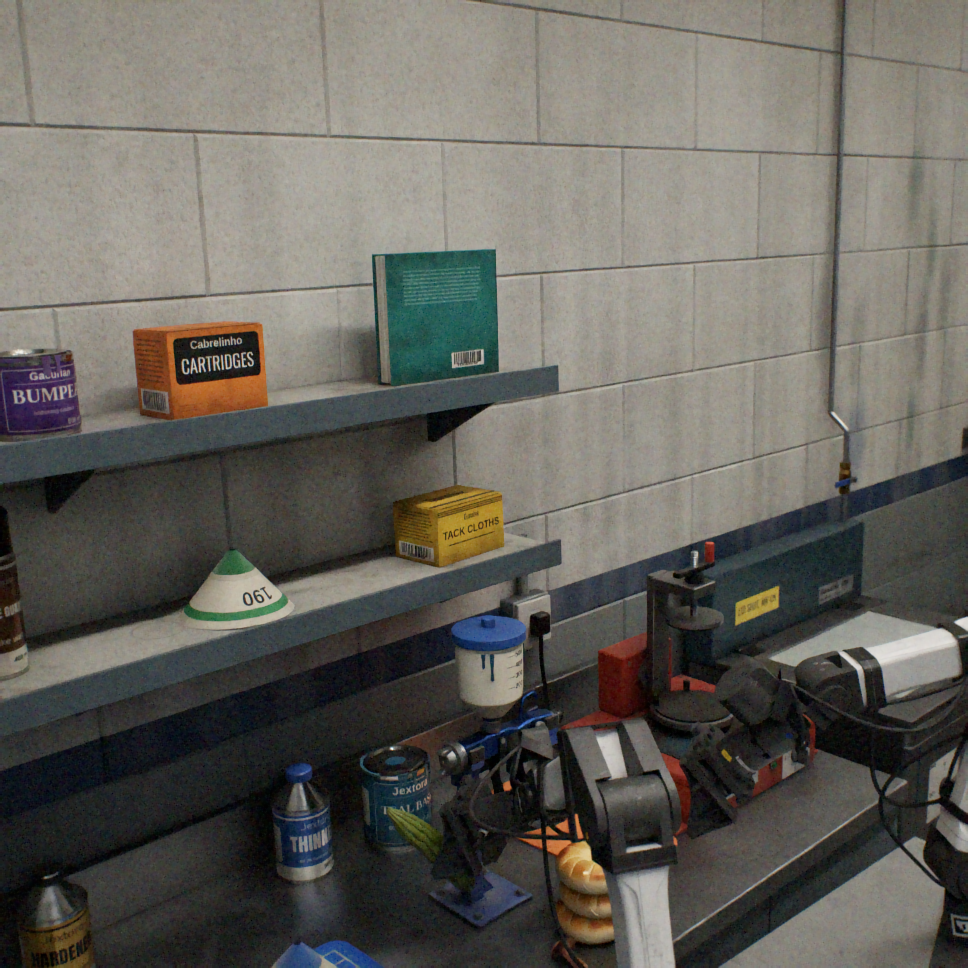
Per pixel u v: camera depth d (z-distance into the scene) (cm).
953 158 294.6
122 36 144.5
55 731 151.8
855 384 277.8
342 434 176.5
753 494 255.0
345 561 176.8
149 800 162.9
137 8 145.2
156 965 149.9
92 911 156.9
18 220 139.1
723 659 236.1
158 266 152.1
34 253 141.0
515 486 203.7
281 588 164.2
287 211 164.2
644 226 217.1
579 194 204.0
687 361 232.0
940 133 288.1
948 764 216.7
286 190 163.6
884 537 299.0
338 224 170.4
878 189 272.0
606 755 120.2
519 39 189.2
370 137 172.2
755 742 141.6
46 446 123.0
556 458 209.9
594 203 207.0
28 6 136.3
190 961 150.5
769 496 259.5
